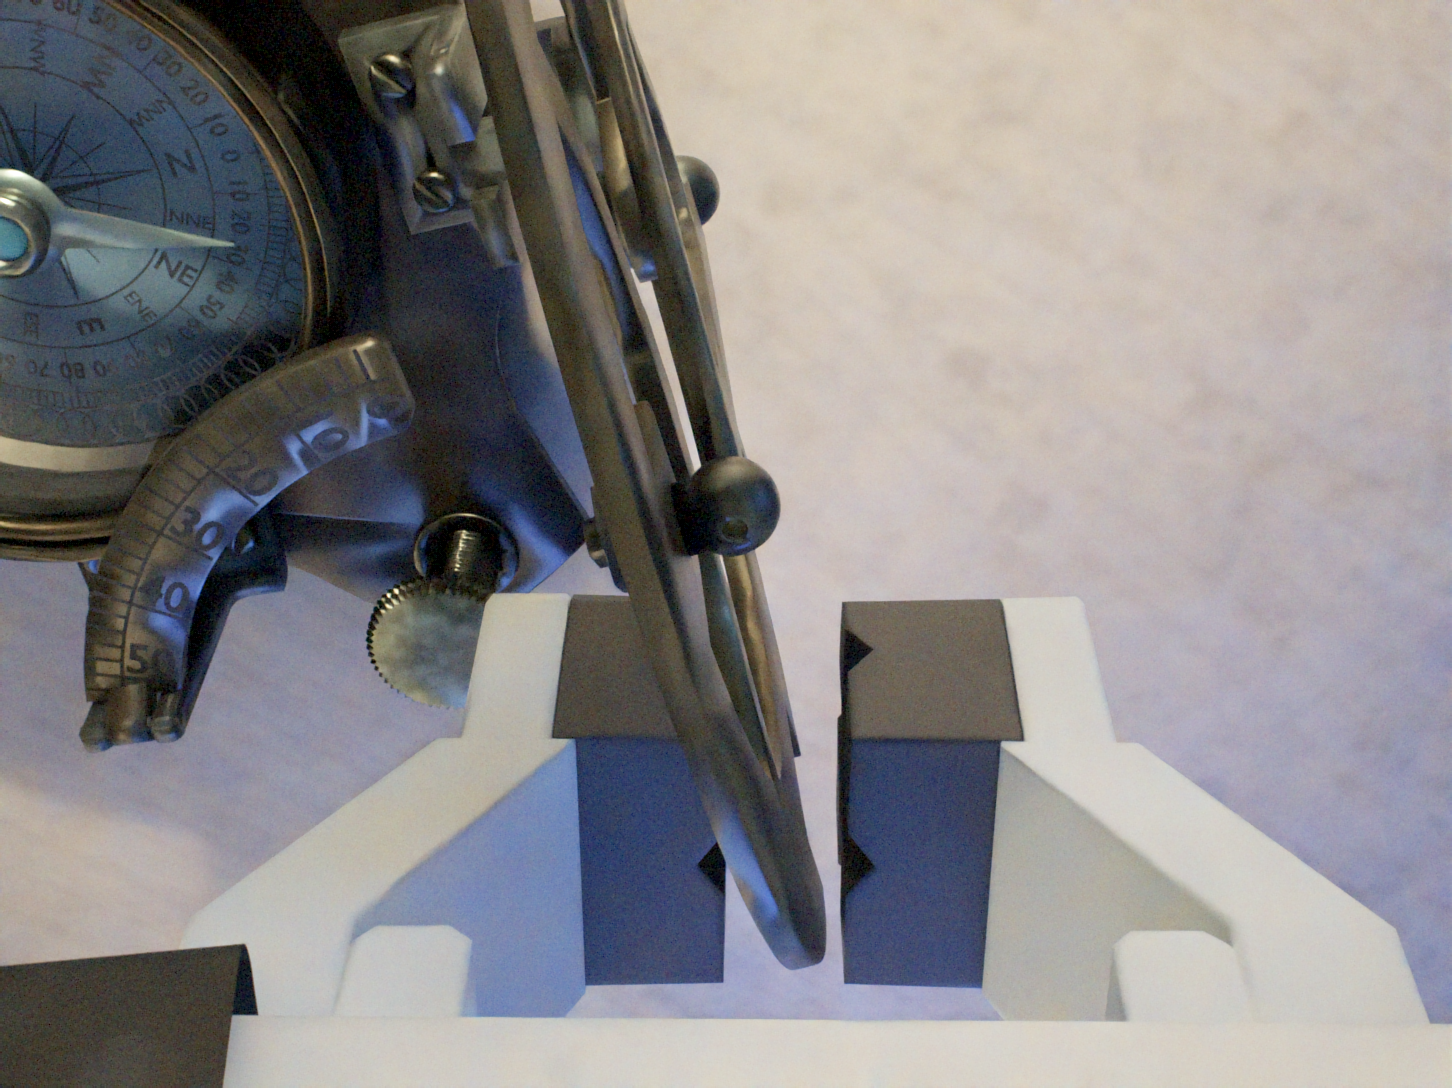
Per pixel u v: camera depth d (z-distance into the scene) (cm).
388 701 21.2
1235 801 22.2
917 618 13.4
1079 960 12.2
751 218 18.6
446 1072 8.9
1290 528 20.5
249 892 11.0
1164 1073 8.9
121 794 21.7
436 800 11.8
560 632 13.3
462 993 10.4
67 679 20.9
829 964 23.2
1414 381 19.7
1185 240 18.9
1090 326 19.3
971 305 19.1
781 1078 8.9
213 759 21.5
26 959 22.8
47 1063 8.7
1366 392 19.7
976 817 12.6
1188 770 22.0
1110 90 18.1
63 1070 8.6
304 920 10.8
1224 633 21.1
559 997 12.9
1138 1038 9.2
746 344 19.3
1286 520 20.4
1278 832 22.5
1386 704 21.6
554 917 12.6
